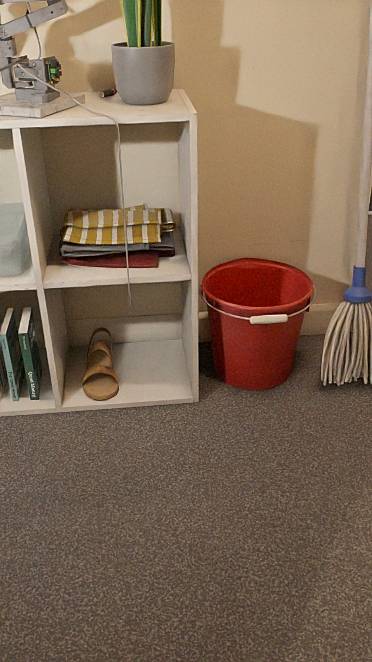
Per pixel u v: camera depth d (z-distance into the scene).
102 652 0.966
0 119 1.145
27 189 1.208
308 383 1.586
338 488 1.264
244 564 1.106
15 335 1.527
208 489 1.268
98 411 1.499
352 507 1.219
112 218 1.399
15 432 1.435
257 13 1.354
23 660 0.957
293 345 1.528
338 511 1.210
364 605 1.030
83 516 1.210
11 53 1.158
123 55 1.184
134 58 1.178
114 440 1.406
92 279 1.325
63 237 1.351
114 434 1.424
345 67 1.432
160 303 1.709
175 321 1.728
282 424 1.445
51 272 1.359
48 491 1.270
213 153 1.507
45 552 1.136
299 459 1.341
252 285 1.661
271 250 1.658
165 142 1.481
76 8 1.314
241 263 1.640
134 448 1.381
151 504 1.235
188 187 1.280
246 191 1.565
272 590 1.059
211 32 1.365
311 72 1.430
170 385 1.563
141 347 1.723
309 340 1.769
